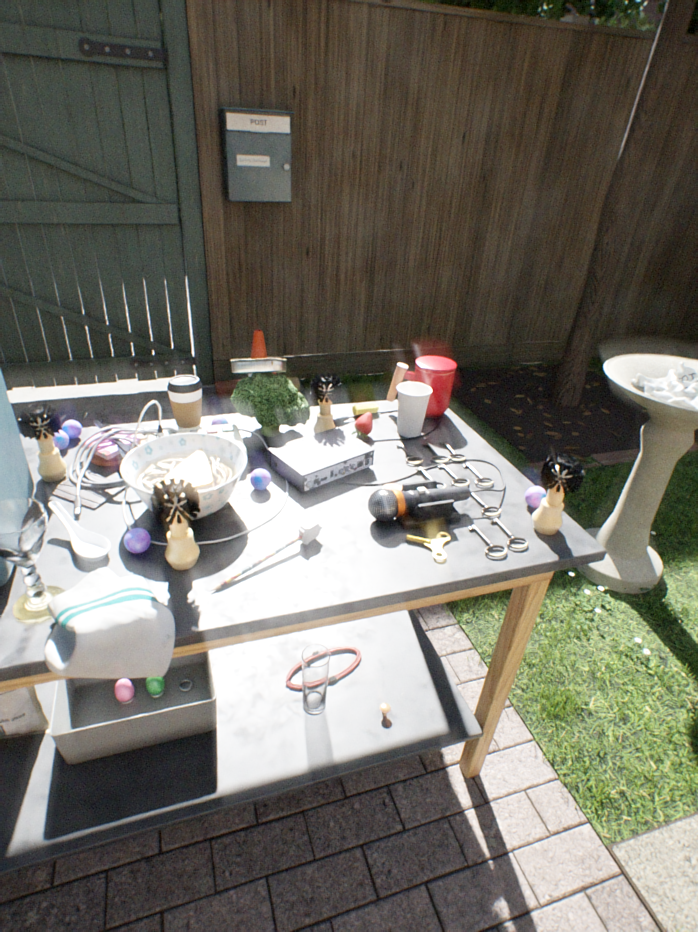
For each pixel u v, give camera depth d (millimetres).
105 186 2461
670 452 1591
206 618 668
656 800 1209
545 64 2722
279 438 1078
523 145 2904
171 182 2550
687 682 1484
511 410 2993
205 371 3063
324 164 2667
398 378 1161
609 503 2226
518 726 1354
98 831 924
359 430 1084
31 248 2520
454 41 2553
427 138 2740
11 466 741
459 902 1029
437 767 1256
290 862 1073
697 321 3952
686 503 2275
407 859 1087
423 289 3173
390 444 1078
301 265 2895
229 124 2338
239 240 2729
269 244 2788
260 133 2388
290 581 732
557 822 1161
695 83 3010
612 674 1500
